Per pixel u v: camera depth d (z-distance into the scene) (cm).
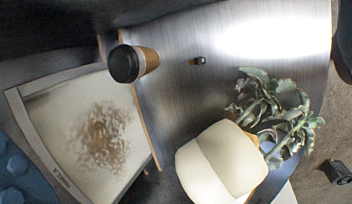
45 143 11.2
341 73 19.2
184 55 22.8
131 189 32.1
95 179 18.8
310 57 13.1
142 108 30.2
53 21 9.0
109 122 23.2
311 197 107.3
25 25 6.3
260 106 17.3
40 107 11.0
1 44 5.7
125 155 26.9
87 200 15.4
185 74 24.5
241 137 14.7
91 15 12.4
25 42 8.8
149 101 31.1
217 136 16.6
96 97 20.2
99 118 21.9
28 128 8.9
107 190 21.0
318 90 14.2
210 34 19.3
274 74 17.6
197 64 21.6
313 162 91.0
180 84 25.8
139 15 18.1
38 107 10.9
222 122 18.8
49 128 12.4
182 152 18.6
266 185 28.2
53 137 12.5
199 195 13.5
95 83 20.3
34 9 5.3
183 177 15.3
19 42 7.9
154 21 21.7
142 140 33.8
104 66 20.9
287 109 18.7
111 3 11.4
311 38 11.7
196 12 18.3
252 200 33.5
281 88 15.5
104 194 20.0
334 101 61.3
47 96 11.7
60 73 13.2
